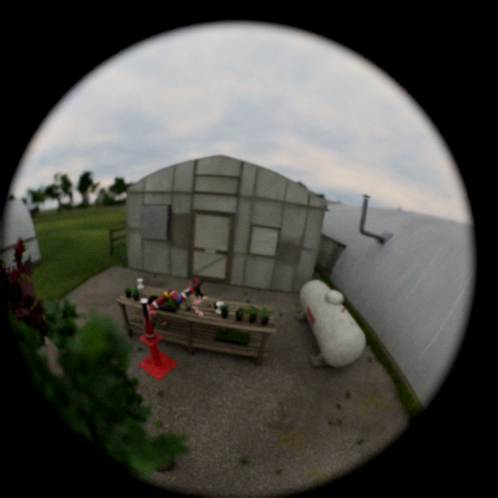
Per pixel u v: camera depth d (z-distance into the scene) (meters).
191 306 2.699
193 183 4.509
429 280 2.076
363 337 2.034
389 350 2.460
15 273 0.401
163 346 2.681
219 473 0.851
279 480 0.741
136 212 4.882
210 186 4.495
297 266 5.003
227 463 0.996
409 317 2.248
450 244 1.819
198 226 4.896
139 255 5.324
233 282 5.320
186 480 0.688
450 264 1.644
